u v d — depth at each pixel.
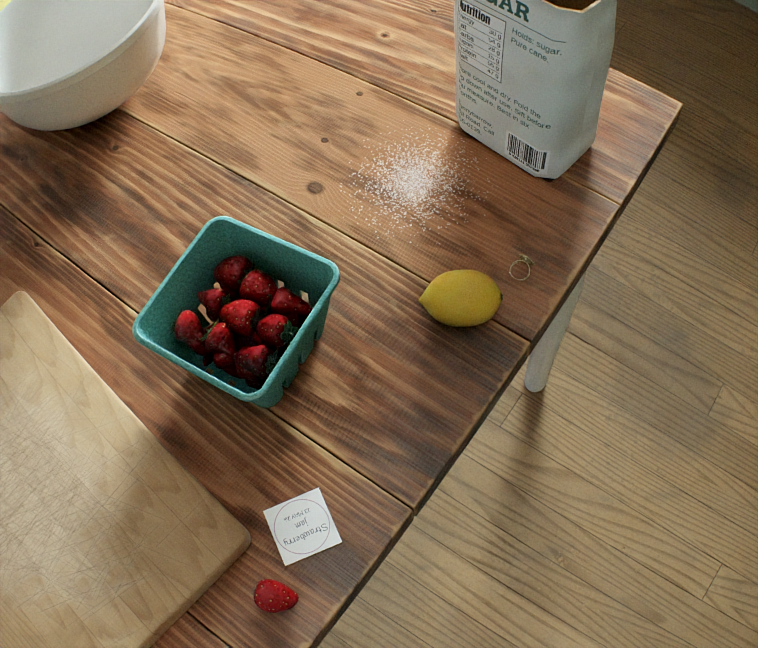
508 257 0.681
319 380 0.639
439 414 0.616
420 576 1.274
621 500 1.303
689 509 1.279
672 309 1.473
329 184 0.737
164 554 0.556
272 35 0.855
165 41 0.873
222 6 0.895
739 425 1.343
